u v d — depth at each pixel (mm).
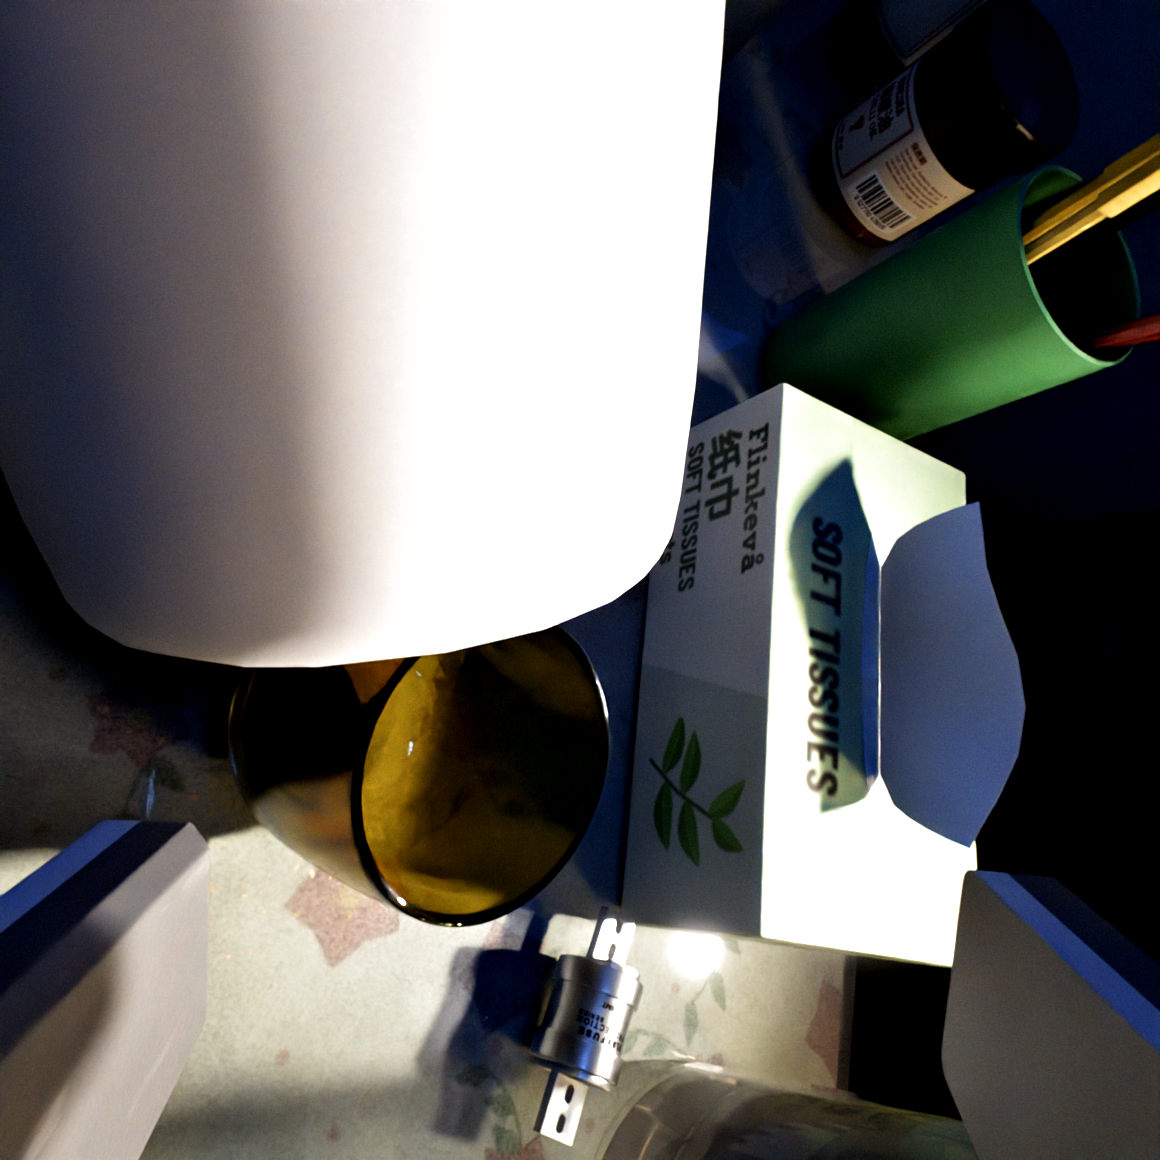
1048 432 1055
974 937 91
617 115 178
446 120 161
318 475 173
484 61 161
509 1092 335
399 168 160
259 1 150
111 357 170
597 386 189
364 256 163
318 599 182
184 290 163
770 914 314
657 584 400
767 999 404
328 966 310
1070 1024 75
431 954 329
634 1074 363
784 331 469
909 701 355
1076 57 696
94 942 72
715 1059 384
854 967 1476
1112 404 998
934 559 362
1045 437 1064
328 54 154
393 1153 311
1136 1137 68
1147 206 397
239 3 150
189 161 156
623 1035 327
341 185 159
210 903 295
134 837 88
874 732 358
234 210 158
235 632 187
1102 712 1047
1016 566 800
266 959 301
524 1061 340
